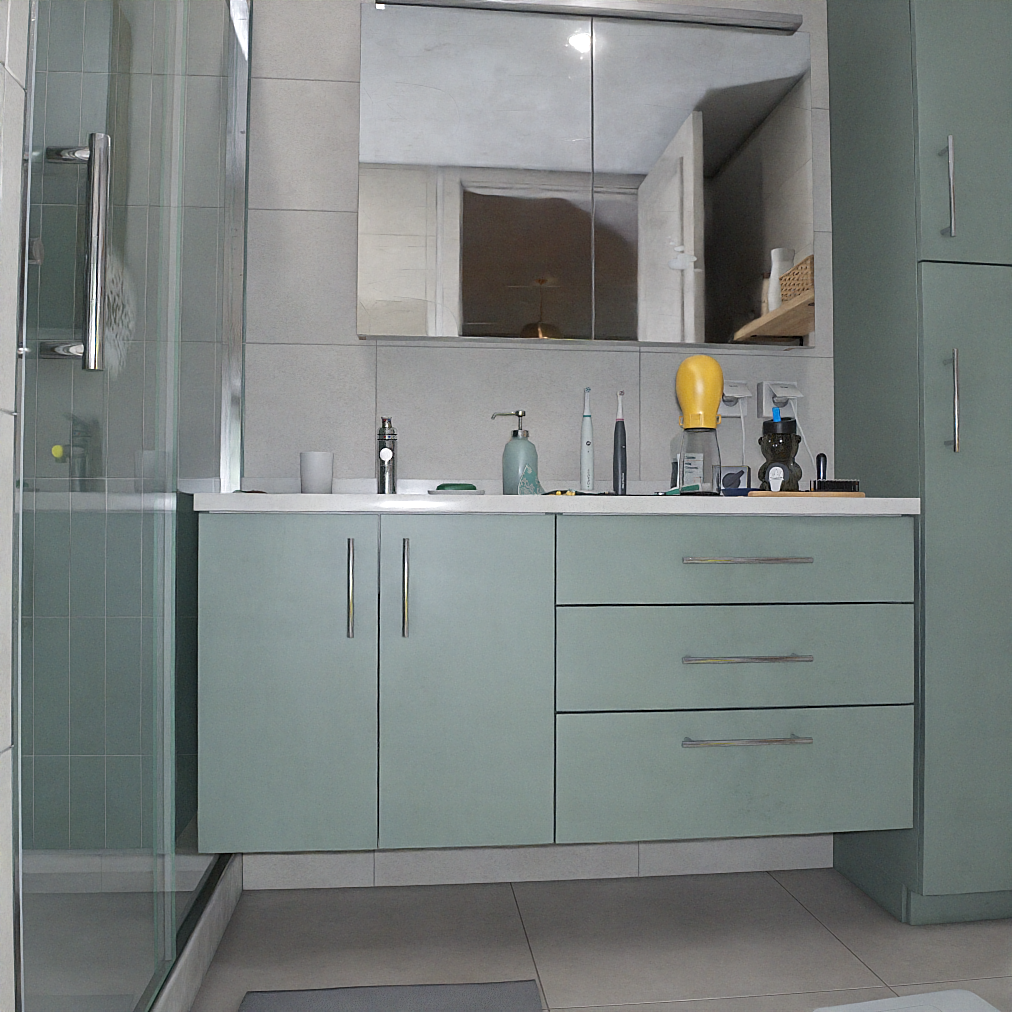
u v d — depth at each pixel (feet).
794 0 7.414
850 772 5.722
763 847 7.240
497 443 7.083
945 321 6.094
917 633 6.123
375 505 5.408
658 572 5.618
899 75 6.329
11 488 2.784
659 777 5.594
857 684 5.738
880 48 6.583
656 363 7.226
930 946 5.869
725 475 6.638
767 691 5.675
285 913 6.412
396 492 6.765
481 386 7.079
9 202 2.734
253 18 6.952
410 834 5.430
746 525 5.682
